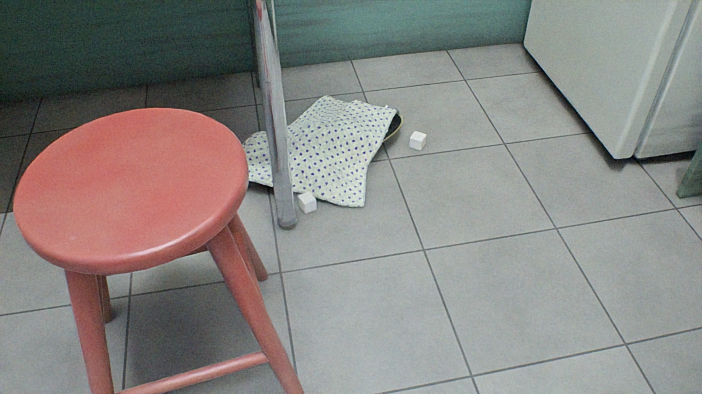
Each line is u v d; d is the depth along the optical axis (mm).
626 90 1301
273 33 975
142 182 738
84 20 1543
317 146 1367
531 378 1031
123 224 684
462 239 1268
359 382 1029
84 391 1016
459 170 1428
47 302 1153
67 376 1037
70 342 1087
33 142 1519
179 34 1626
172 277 1198
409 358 1063
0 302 1152
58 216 693
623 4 1263
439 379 1032
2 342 1086
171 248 662
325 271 1208
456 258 1230
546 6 1592
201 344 1085
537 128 1547
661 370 1038
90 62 1627
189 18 1601
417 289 1174
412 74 1735
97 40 1589
